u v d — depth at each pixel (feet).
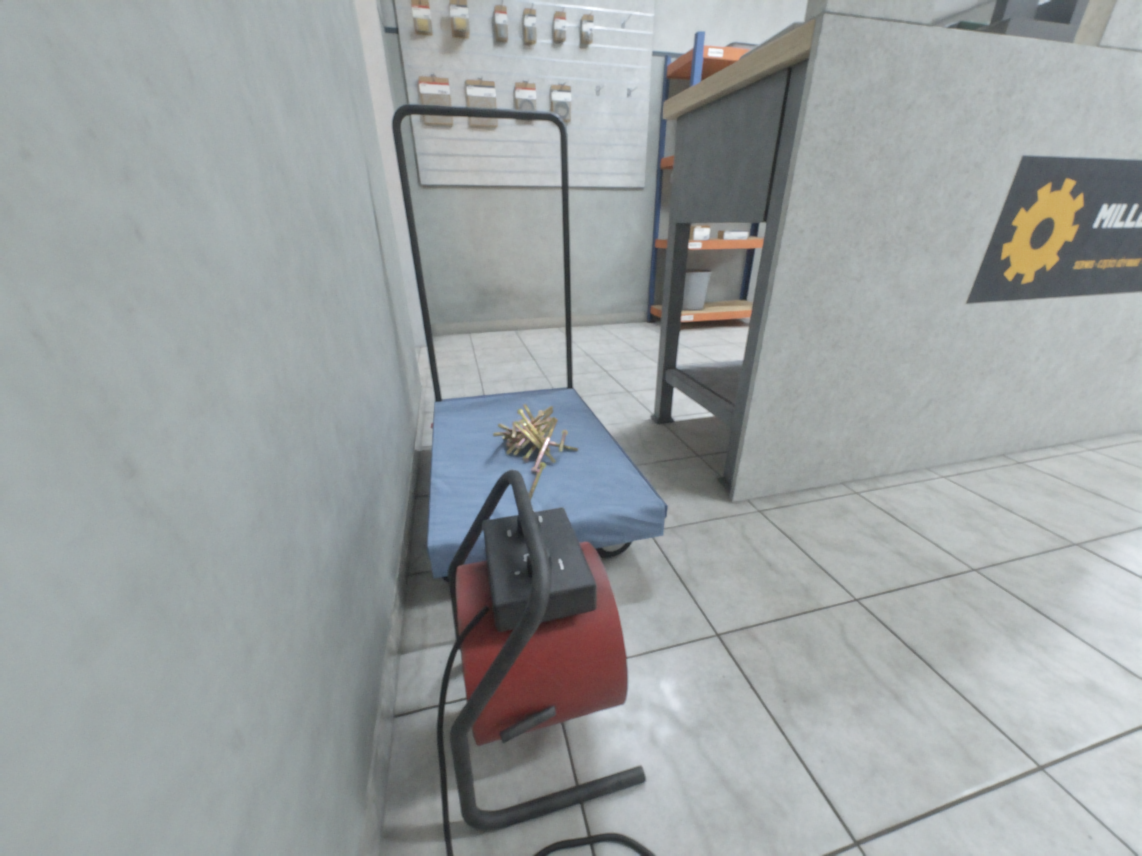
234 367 1.072
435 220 8.424
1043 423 4.364
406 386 4.206
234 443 1.028
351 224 2.644
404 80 7.420
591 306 9.948
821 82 2.446
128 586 0.674
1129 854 1.637
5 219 0.557
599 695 1.620
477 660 1.507
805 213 2.756
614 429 5.029
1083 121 2.990
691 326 9.954
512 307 9.503
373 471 2.394
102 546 0.638
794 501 3.712
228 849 0.826
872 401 3.618
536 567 1.330
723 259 10.282
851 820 1.736
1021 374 3.957
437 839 1.692
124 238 0.760
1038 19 3.557
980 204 3.063
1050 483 3.935
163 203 0.879
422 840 1.689
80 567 0.599
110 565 0.647
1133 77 2.944
